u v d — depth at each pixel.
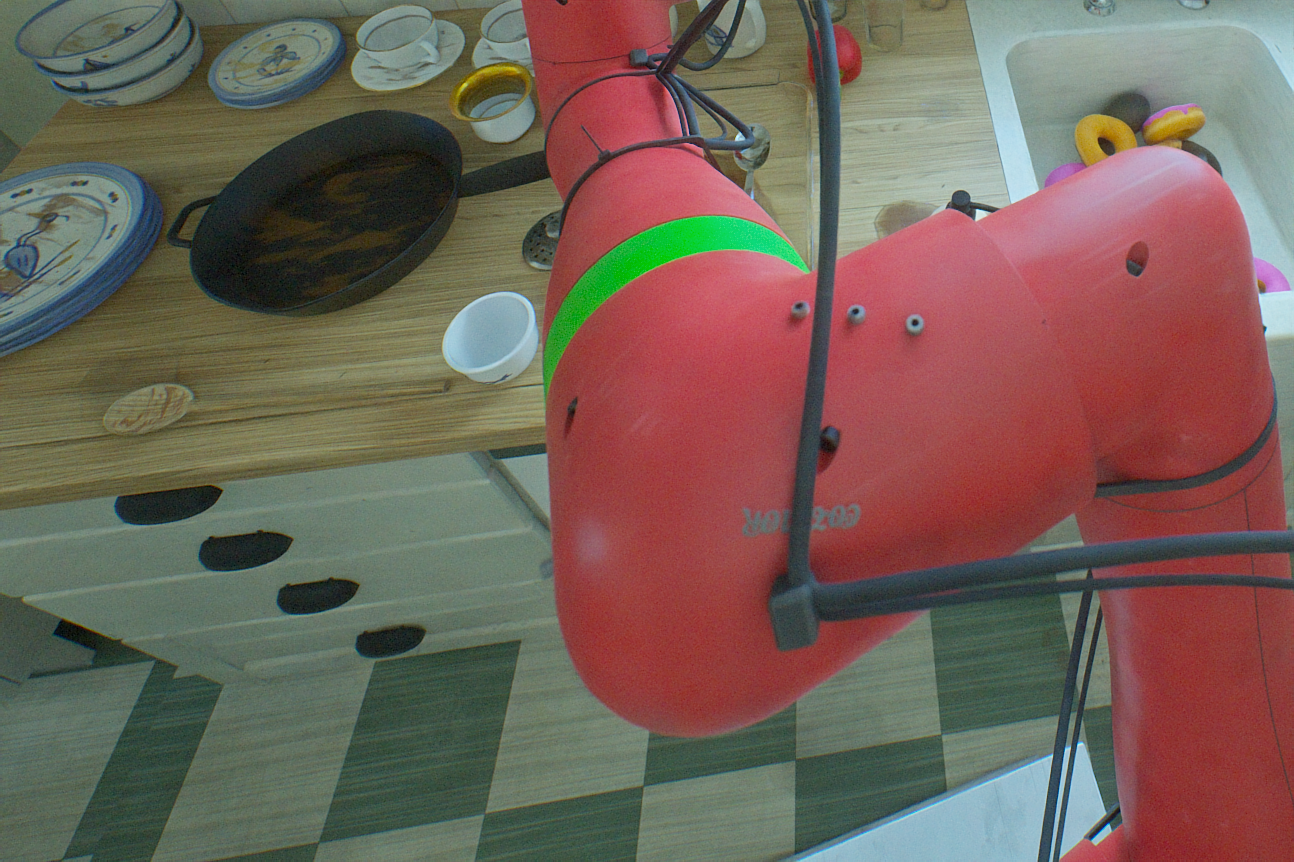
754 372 0.275
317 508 0.924
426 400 0.810
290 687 1.348
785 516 0.250
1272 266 1.117
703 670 0.238
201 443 0.777
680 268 0.336
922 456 0.267
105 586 0.992
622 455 0.262
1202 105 1.358
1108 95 1.317
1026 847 0.617
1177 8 1.279
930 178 1.025
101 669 1.360
